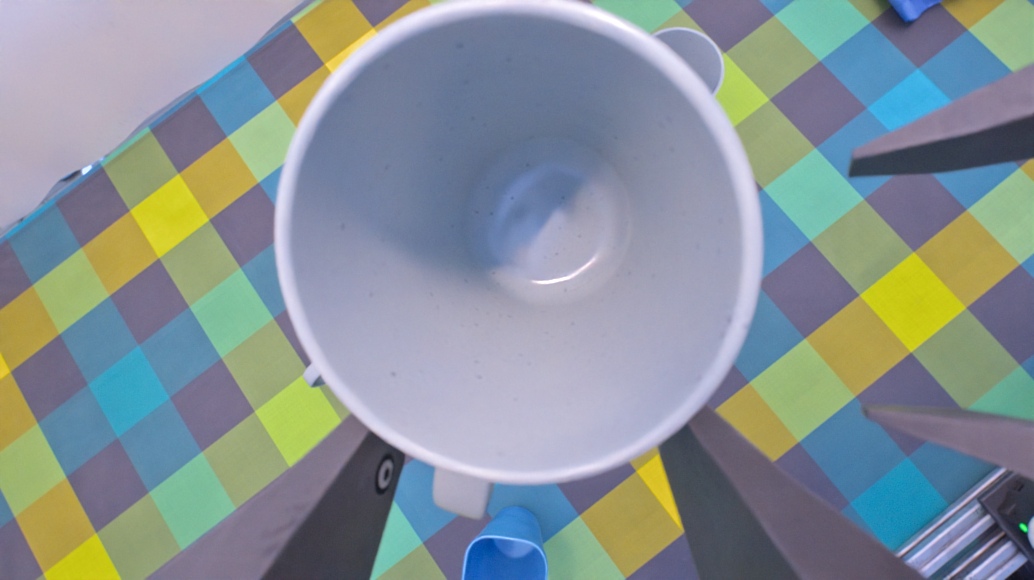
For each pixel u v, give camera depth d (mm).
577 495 432
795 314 439
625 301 125
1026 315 423
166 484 464
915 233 441
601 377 101
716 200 72
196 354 480
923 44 465
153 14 435
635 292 122
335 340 84
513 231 158
